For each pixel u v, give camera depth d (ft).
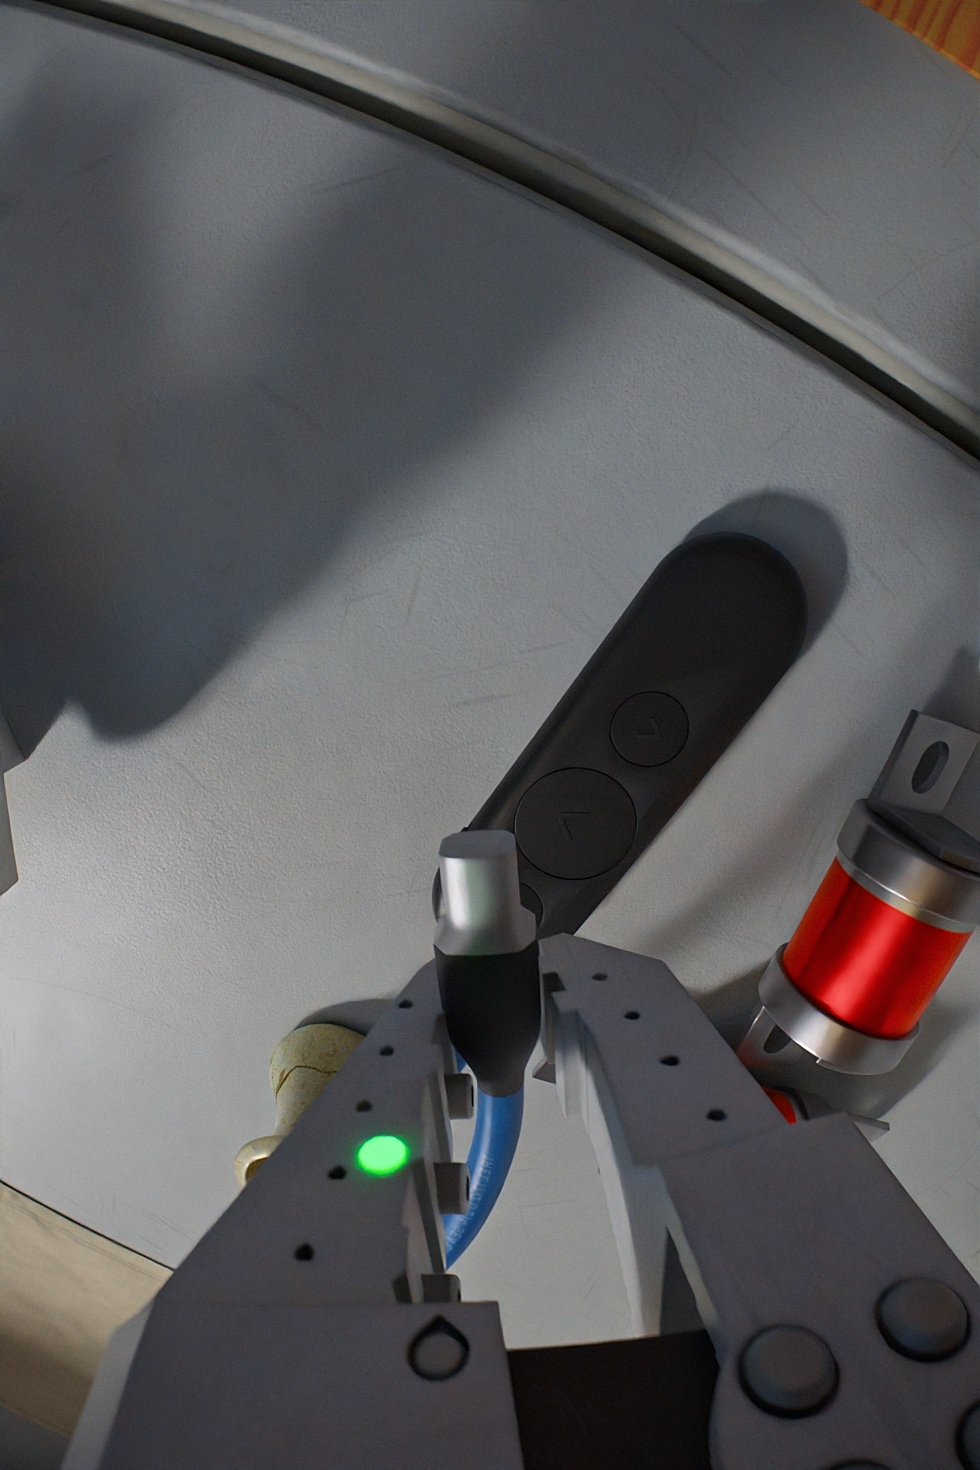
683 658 0.533
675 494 0.542
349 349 0.526
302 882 0.647
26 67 0.471
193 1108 0.733
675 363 0.516
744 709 0.541
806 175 0.472
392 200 0.495
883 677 0.569
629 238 0.547
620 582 0.562
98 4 0.479
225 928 0.666
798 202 0.478
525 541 0.558
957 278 0.483
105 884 0.662
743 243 0.491
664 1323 0.193
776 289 0.509
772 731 0.586
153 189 0.498
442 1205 0.258
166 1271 0.819
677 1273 0.186
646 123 0.470
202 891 0.657
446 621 0.578
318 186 0.494
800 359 0.510
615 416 0.529
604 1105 0.271
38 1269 0.847
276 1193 0.222
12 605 0.594
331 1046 0.653
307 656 0.591
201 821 0.637
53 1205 0.804
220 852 0.644
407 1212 0.219
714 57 0.452
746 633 0.526
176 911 0.664
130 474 0.559
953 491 0.526
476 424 0.537
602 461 0.539
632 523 0.550
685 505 0.544
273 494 0.558
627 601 0.565
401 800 0.620
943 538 0.536
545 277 0.505
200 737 0.616
